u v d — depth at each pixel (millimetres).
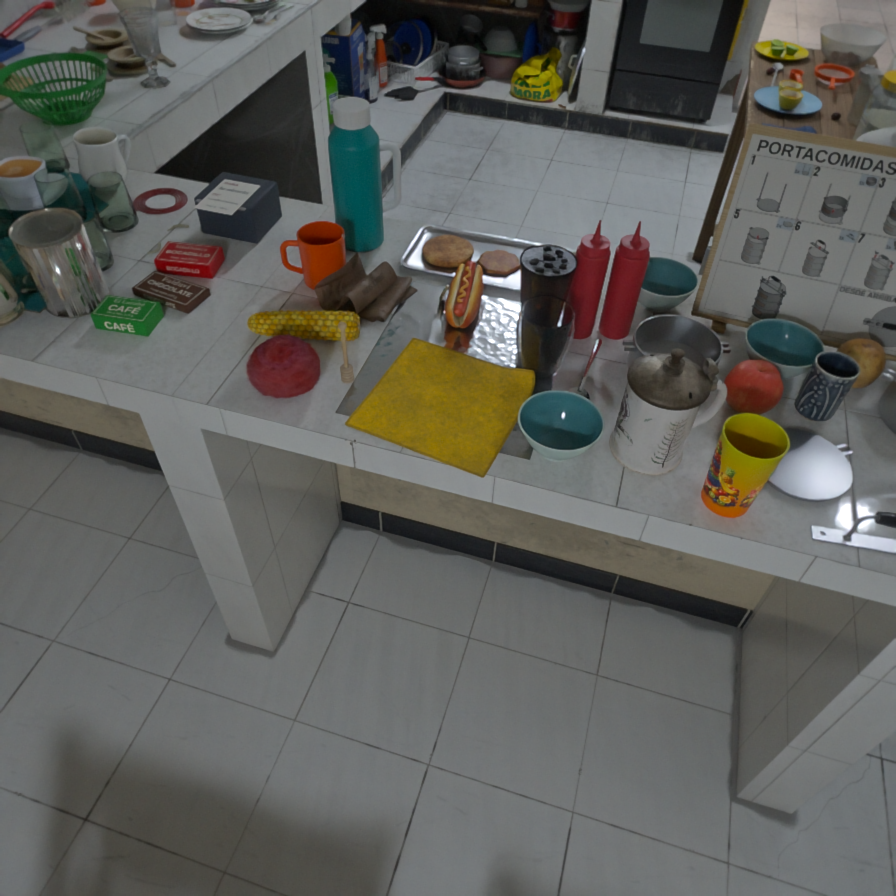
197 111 1899
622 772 1631
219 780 1600
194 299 1239
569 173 3526
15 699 1711
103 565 1966
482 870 1493
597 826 1555
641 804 1587
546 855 1515
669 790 1608
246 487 1433
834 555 932
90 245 1185
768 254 1189
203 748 1645
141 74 1922
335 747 1654
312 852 1508
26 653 1790
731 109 3841
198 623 1856
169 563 1975
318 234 1283
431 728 1688
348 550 2017
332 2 2465
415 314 1251
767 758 1464
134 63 1915
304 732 1675
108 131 1461
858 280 1162
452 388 1124
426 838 1531
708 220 2902
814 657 1347
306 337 1182
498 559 1988
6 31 2064
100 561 1974
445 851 1515
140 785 1589
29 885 1456
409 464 1046
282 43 2221
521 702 1735
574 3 3882
